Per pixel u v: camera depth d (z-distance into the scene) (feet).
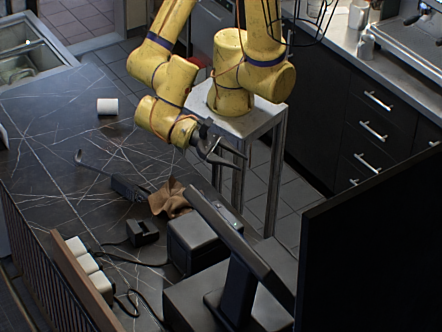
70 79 10.194
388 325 4.101
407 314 4.188
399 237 3.737
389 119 11.029
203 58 15.444
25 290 11.218
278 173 10.417
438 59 10.440
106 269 7.471
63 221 7.983
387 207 3.540
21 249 10.475
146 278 7.405
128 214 8.123
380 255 3.698
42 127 9.298
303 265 3.352
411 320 4.258
